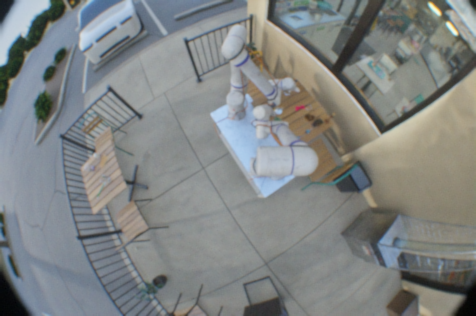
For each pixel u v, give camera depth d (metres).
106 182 1.444
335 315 1.435
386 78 1.857
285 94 1.721
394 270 1.561
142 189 2.138
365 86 2.206
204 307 1.602
